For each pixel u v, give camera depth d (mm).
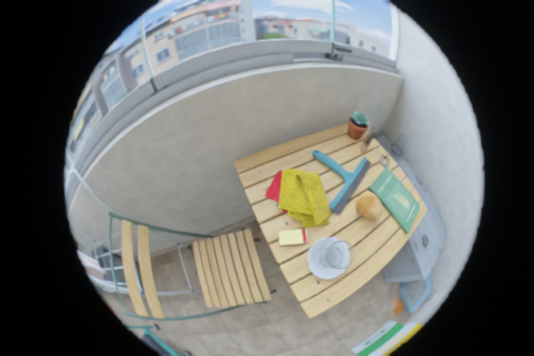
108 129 247
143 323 392
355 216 379
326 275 290
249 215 1018
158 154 374
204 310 702
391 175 426
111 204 359
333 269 301
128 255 278
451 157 393
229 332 610
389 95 624
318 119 577
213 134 430
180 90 311
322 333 587
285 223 381
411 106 594
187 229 804
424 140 597
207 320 653
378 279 766
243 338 585
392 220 358
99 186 269
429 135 541
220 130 431
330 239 336
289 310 729
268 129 514
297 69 366
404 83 551
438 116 408
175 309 657
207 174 548
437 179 557
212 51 277
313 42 348
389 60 467
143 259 328
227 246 580
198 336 535
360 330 527
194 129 383
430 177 620
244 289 481
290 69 359
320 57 428
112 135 251
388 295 659
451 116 291
